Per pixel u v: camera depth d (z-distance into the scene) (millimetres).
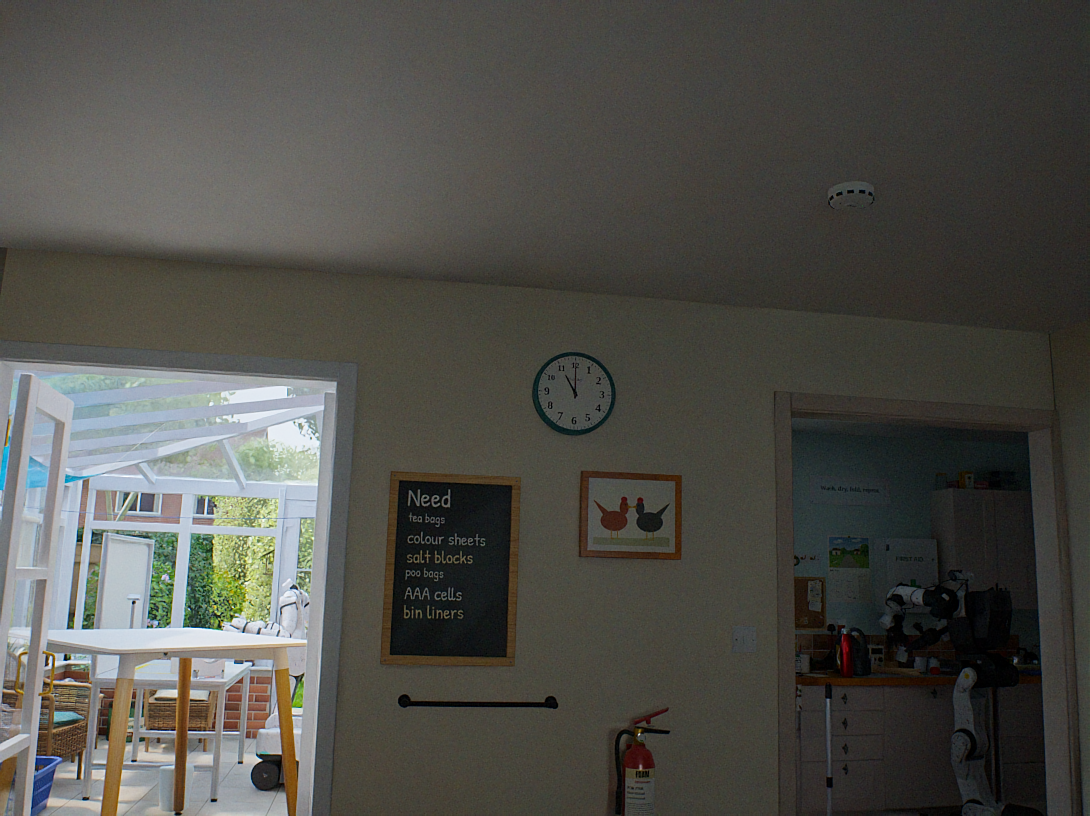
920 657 5162
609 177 2217
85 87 1841
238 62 1745
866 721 4868
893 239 2548
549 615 2897
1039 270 2746
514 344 3038
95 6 1566
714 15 1560
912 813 4874
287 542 7942
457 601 2846
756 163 2116
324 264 2902
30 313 2781
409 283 3013
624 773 2759
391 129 2005
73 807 5111
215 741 5478
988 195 2235
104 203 2444
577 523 2967
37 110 1937
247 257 2853
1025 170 2090
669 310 3159
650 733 2885
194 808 5248
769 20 1568
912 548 5613
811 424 5522
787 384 3187
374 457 2890
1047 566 3310
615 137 2014
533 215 2466
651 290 3072
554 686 2859
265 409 5884
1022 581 5609
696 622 2977
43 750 5396
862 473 5808
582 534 2927
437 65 1744
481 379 2997
